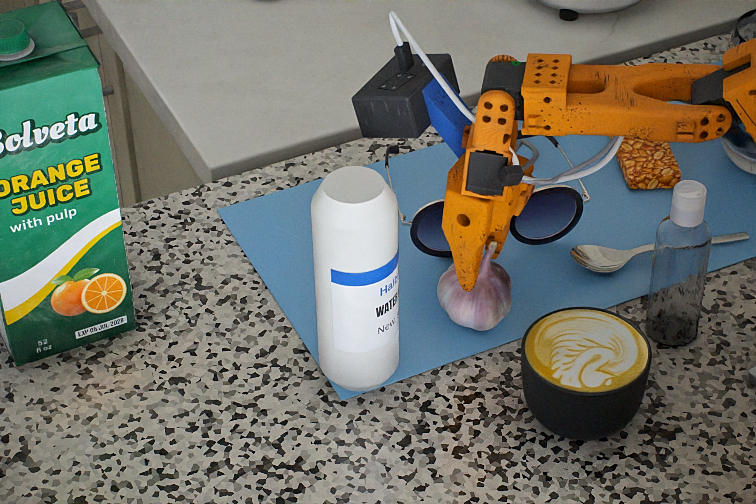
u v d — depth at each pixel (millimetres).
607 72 1026
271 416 1092
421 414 1092
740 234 1231
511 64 1031
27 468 1057
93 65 1018
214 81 1422
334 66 1439
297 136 1355
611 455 1060
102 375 1125
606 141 1333
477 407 1096
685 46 1449
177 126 1382
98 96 1031
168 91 1411
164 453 1066
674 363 1128
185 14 1512
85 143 1047
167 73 1433
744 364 1126
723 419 1084
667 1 1520
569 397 1029
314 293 1188
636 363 1046
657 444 1067
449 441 1072
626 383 1032
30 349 1127
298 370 1126
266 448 1069
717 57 1434
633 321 1162
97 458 1063
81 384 1118
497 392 1107
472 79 1420
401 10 1513
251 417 1091
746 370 1121
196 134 1359
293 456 1063
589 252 1213
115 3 1529
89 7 1572
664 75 1021
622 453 1061
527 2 1521
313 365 1130
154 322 1167
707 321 1161
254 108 1389
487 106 1012
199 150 1342
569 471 1049
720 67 1022
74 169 1054
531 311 1170
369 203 1005
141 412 1096
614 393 1026
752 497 1030
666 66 1026
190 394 1109
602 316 1082
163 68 1440
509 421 1085
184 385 1116
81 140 1044
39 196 1054
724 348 1139
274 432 1080
